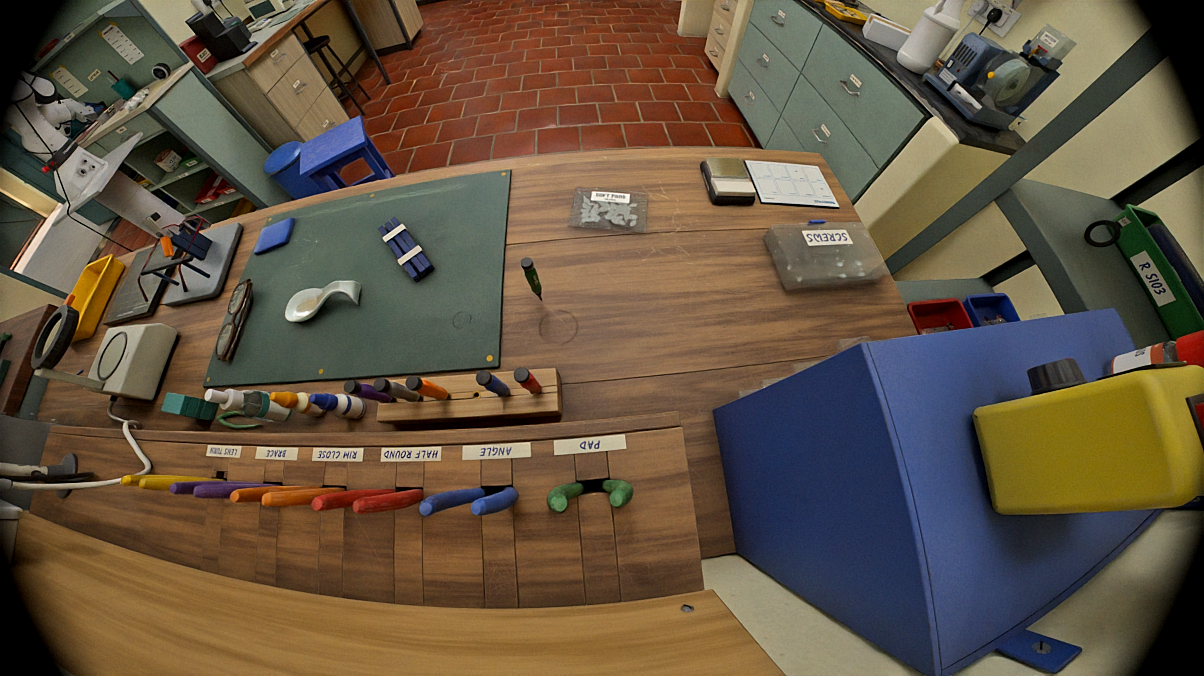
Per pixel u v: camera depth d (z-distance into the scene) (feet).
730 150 1.629
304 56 4.084
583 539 0.731
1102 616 0.184
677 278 1.293
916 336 0.415
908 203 2.724
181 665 0.243
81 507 0.646
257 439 0.808
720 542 0.915
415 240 1.373
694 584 0.683
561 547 0.723
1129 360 0.326
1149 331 0.551
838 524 0.455
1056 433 0.230
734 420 0.896
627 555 0.715
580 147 5.479
